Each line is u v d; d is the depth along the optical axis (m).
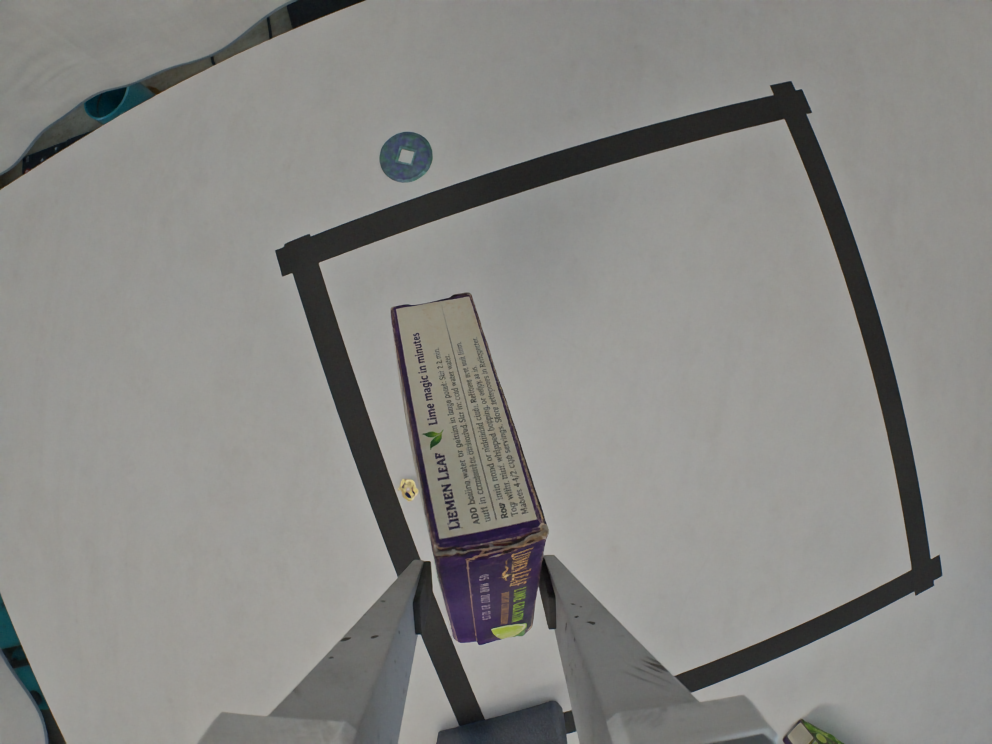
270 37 0.763
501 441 0.157
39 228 0.468
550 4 0.449
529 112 0.452
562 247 0.453
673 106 0.448
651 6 0.446
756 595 0.454
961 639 0.447
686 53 0.446
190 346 0.464
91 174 0.465
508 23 0.450
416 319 0.186
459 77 0.453
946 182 0.440
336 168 0.457
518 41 0.451
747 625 0.454
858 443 0.448
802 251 0.447
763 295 0.449
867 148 0.442
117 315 0.466
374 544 0.463
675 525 0.455
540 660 0.460
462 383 0.169
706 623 0.455
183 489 0.467
